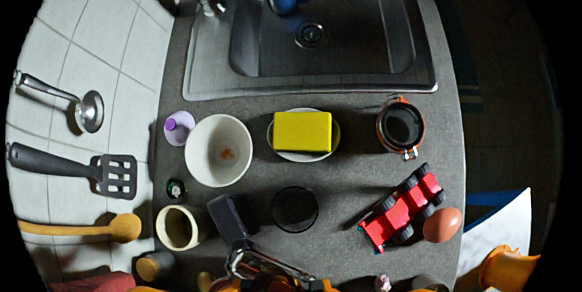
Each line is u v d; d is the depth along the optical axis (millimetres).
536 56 1223
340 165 490
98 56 374
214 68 558
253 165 515
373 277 447
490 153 1246
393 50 643
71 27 286
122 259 418
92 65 362
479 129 1280
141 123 520
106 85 406
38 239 207
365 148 488
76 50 314
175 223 486
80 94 340
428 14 506
